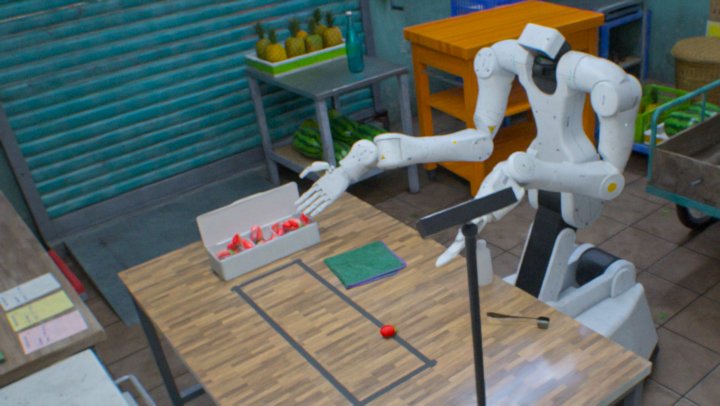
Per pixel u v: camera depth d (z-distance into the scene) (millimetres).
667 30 5297
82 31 3513
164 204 4033
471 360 1649
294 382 1630
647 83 5485
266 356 1722
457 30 3619
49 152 3620
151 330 2228
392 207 3980
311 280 2007
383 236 2195
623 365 1590
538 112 2062
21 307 1813
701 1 4990
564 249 2237
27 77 3425
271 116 4400
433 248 2107
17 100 3435
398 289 1932
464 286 1919
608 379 1555
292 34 3795
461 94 3945
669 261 3275
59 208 3750
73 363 1582
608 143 1900
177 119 4007
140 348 3015
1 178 3554
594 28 3723
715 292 3035
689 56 4196
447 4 5059
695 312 2925
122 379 1545
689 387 2546
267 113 4371
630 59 5515
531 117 4414
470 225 1084
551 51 1875
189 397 2414
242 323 1851
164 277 2087
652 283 3133
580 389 1534
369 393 1578
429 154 2132
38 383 1529
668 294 3051
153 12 3707
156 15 3725
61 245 3744
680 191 2808
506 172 1833
